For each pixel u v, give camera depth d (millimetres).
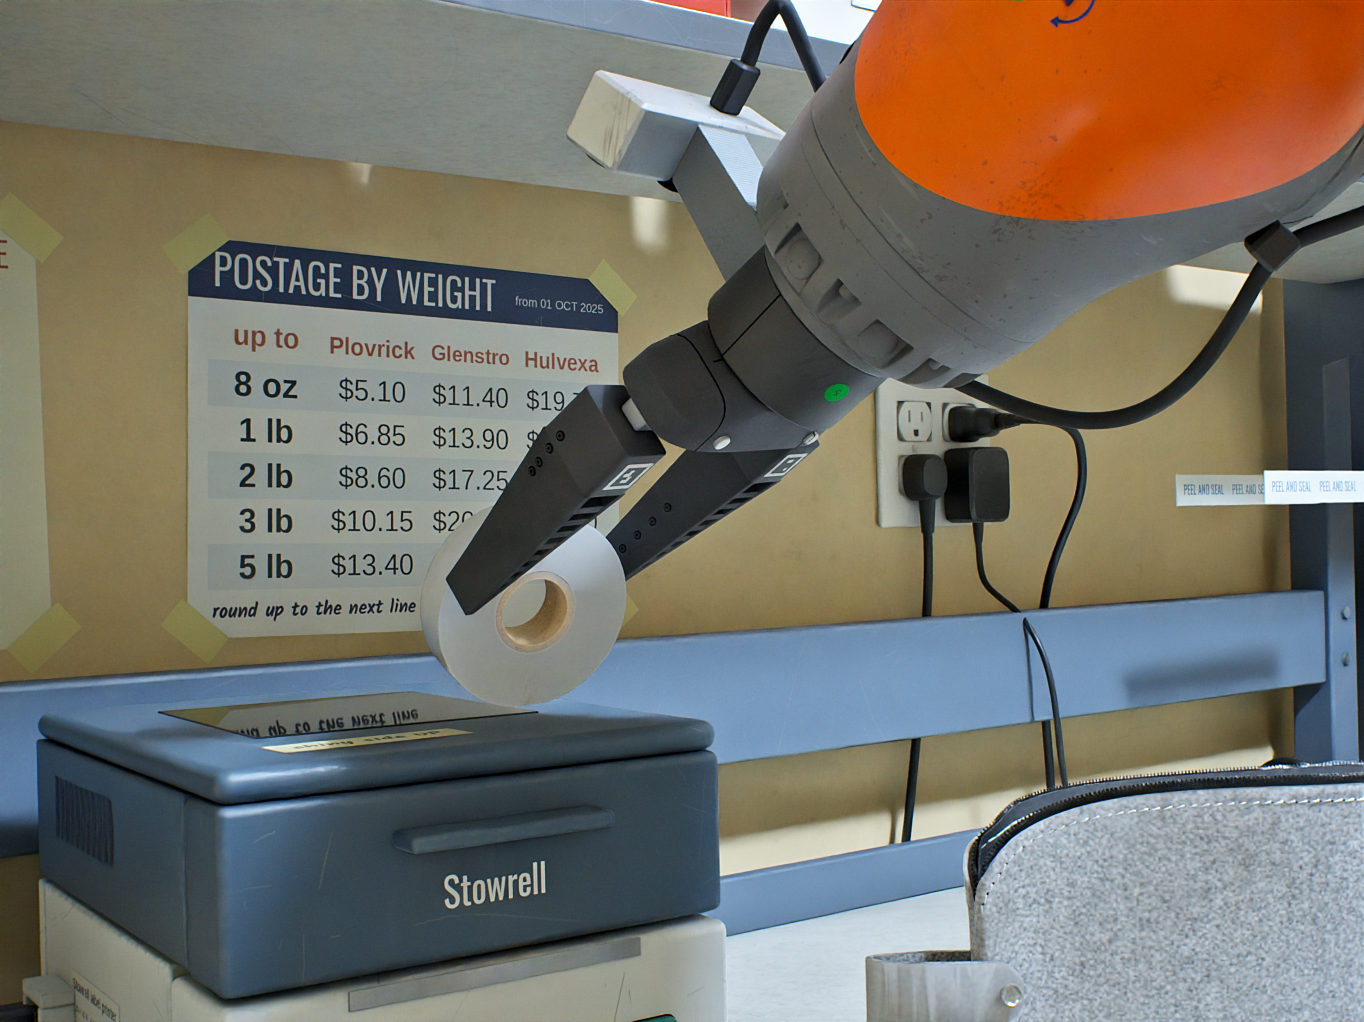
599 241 1041
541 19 632
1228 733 1424
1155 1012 545
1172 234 456
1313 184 459
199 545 880
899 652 1104
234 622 891
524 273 1006
